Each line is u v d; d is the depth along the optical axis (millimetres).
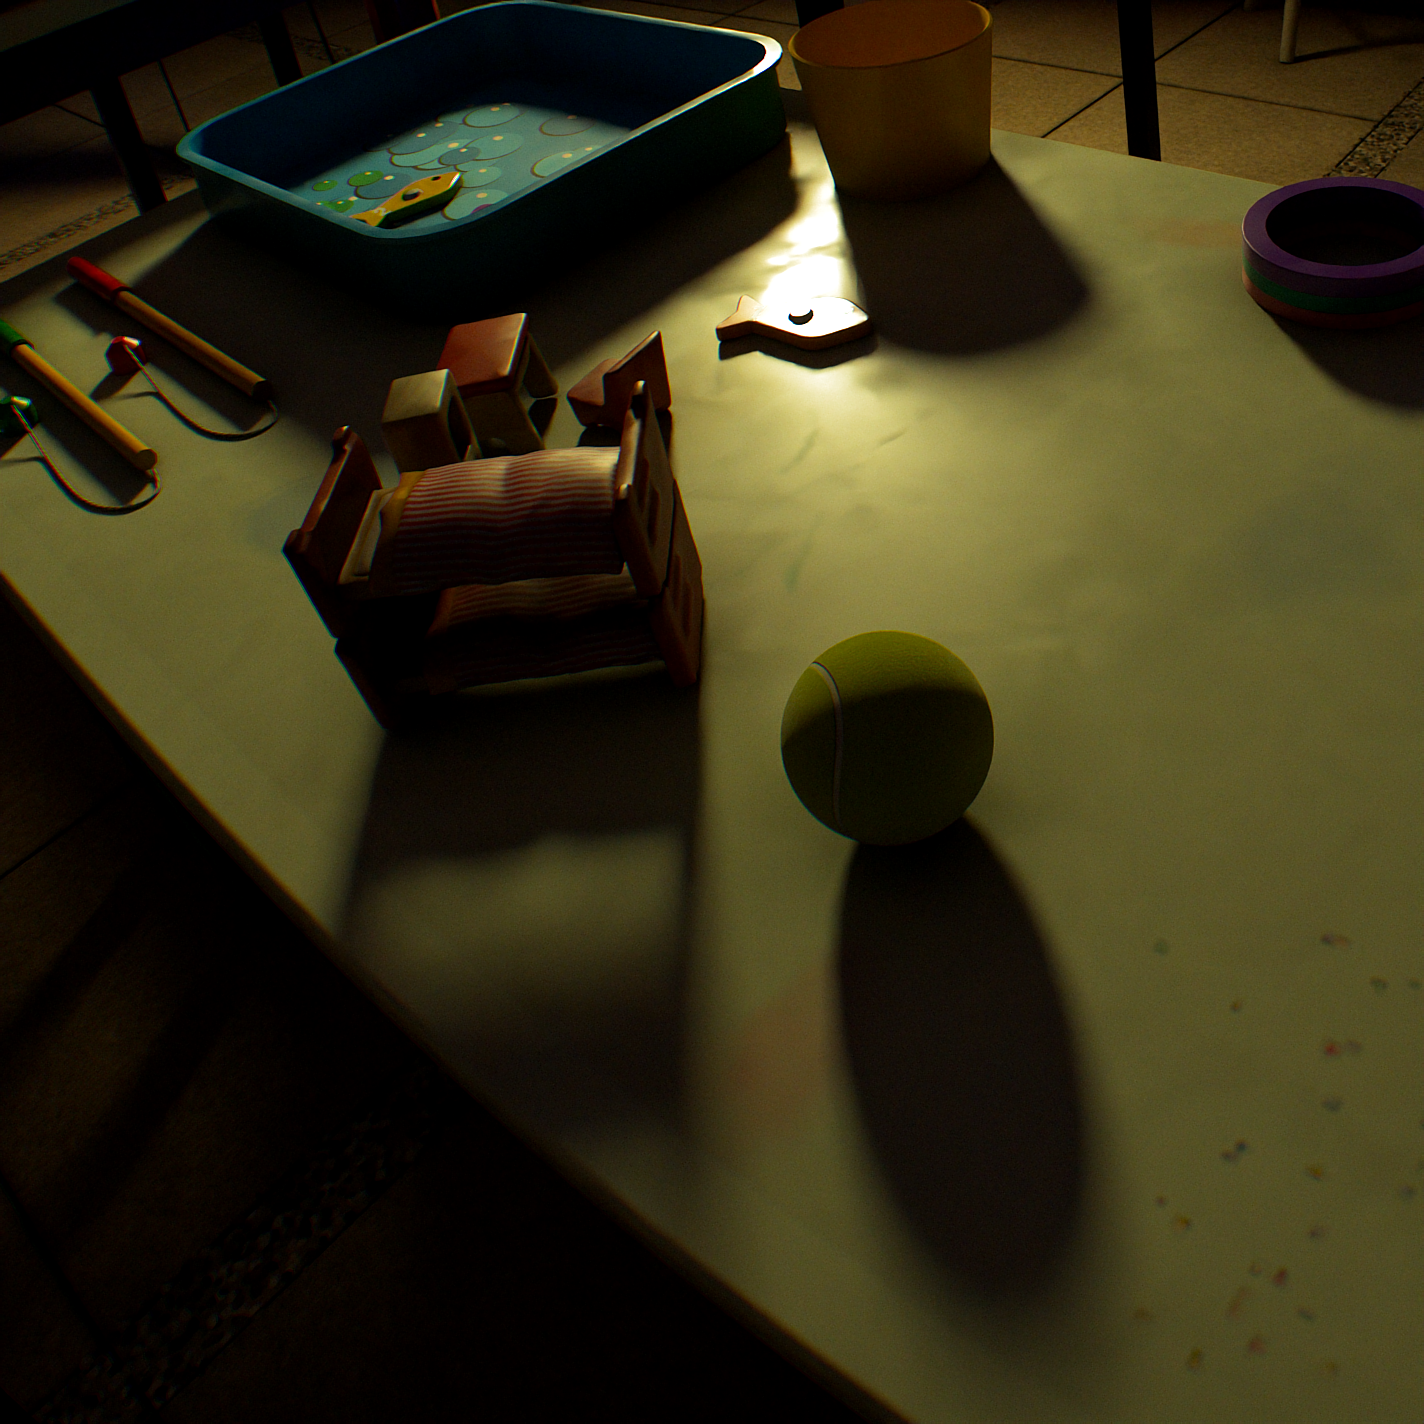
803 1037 344
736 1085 330
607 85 1004
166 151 2579
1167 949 365
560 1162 311
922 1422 253
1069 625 486
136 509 568
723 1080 332
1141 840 400
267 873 391
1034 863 394
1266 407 596
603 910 382
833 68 752
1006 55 2636
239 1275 728
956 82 774
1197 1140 313
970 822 409
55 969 926
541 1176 802
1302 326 652
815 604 502
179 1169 788
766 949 370
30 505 572
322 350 690
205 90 2917
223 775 427
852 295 707
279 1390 665
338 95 941
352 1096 848
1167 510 539
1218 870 388
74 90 897
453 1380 679
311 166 914
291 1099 842
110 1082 843
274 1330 697
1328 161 2127
